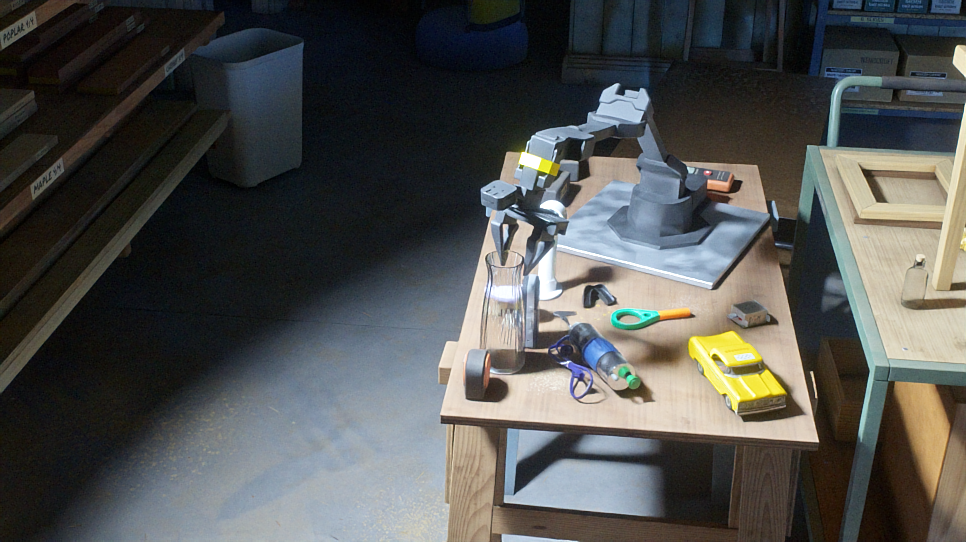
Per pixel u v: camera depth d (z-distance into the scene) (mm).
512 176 2852
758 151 3790
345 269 4009
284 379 3420
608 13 5530
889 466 2607
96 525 2856
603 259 2465
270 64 4431
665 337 2212
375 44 6169
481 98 5484
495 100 5463
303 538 2826
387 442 3162
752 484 2121
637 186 2572
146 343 3580
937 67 5067
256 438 3169
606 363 2031
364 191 4564
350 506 2931
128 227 3342
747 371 2041
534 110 5357
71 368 3454
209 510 2910
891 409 2622
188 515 2893
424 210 4423
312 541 2817
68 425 3209
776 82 4374
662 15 5507
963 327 2163
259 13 6631
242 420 3241
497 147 4969
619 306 2311
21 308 2905
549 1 6927
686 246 2506
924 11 4917
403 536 2837
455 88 5598
